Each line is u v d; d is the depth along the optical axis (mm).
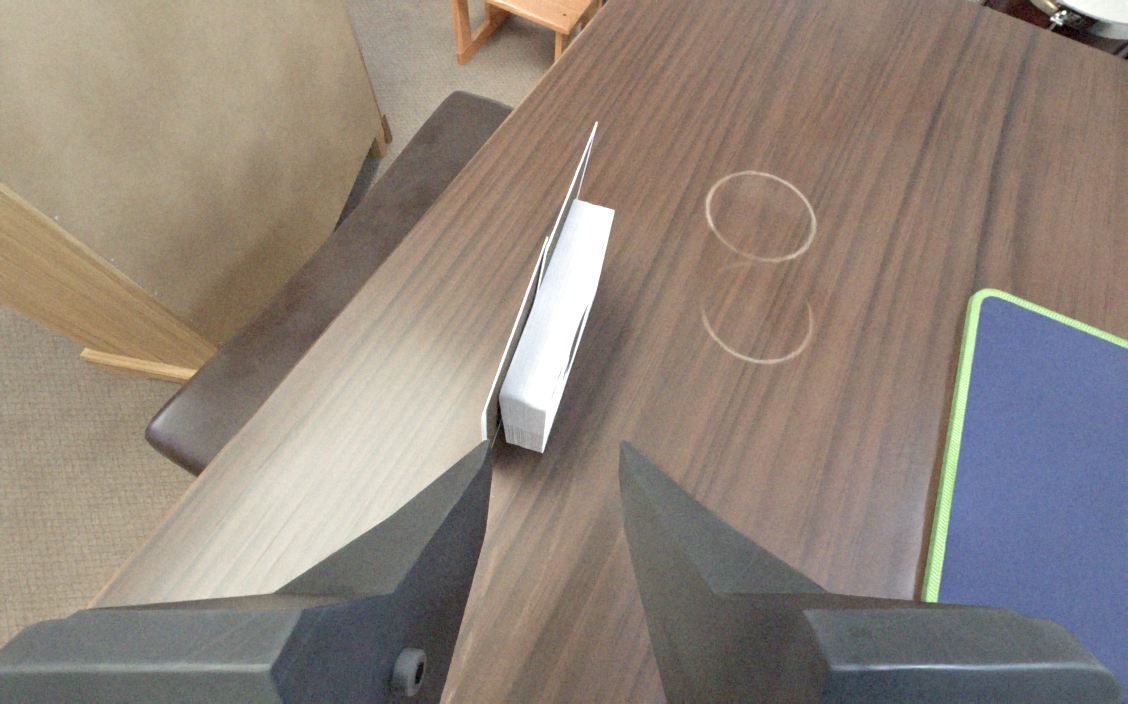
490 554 206
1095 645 204
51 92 552
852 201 292
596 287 247
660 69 324
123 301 752
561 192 280
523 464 221
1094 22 788
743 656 62
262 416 221
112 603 191
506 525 211
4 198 535
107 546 982
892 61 342
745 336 253
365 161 1388
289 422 221
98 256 639
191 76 726
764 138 306
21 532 982
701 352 248
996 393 246
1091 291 278
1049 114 332
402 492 213
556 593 202
